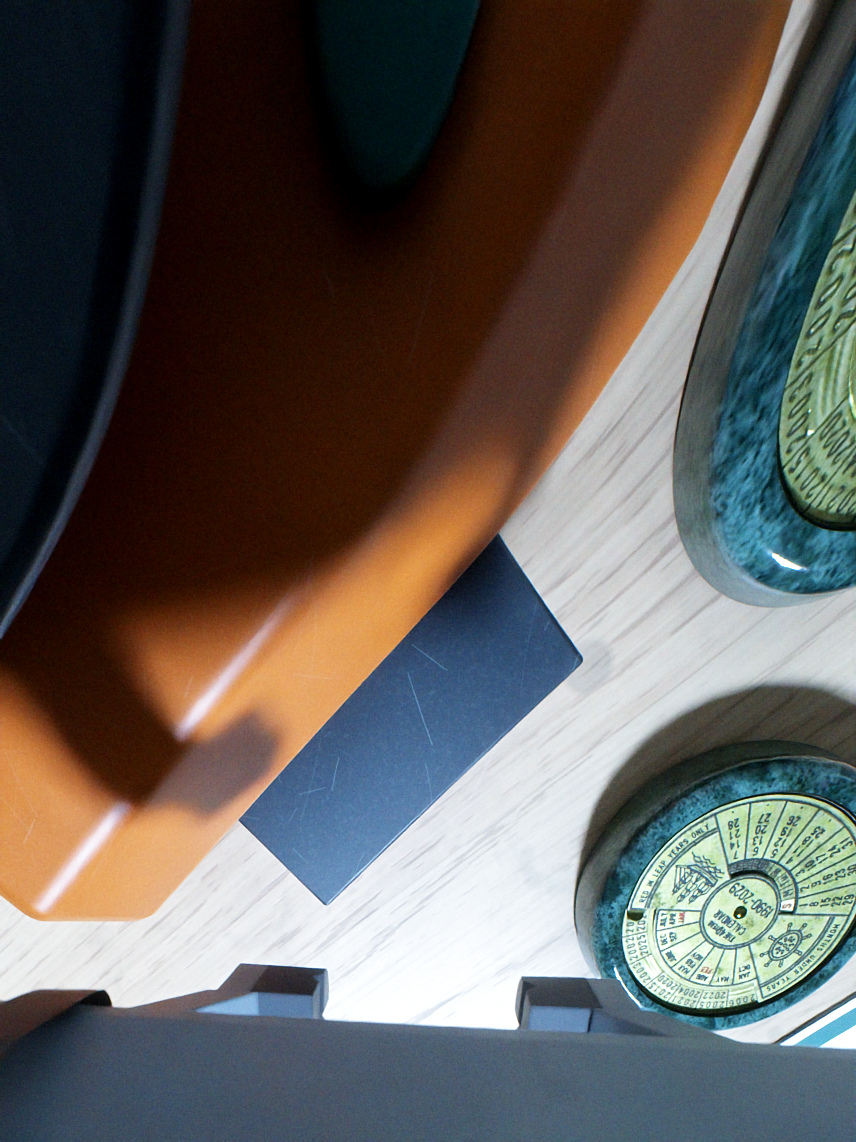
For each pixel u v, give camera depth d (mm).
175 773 118
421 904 210
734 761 174
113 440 94
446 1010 229
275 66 84
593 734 183
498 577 138
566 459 155
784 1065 62
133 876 138
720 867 184
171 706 110
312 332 89
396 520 100
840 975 216
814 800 174
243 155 86
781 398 140
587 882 198
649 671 174
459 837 199
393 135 82
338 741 156
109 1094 57
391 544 103
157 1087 59
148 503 96
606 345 106
